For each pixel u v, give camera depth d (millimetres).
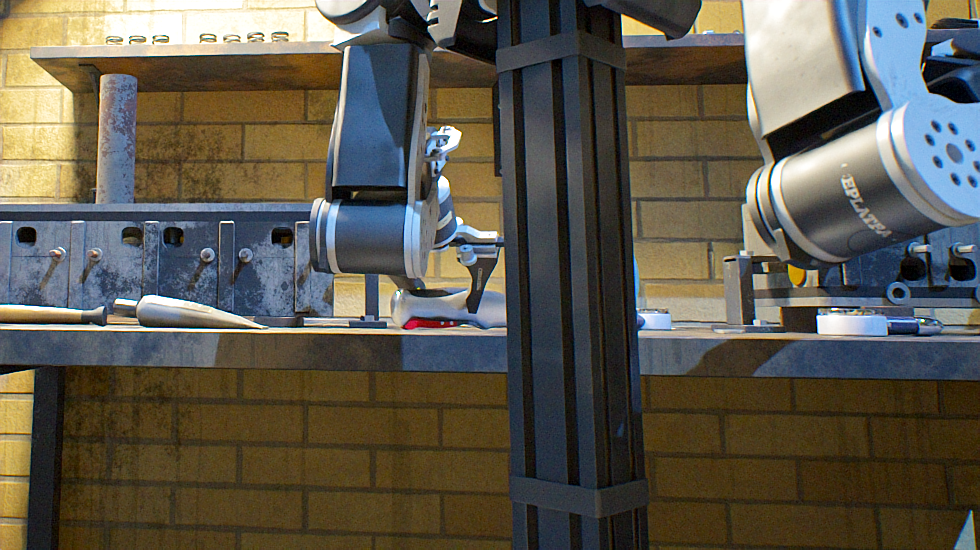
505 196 591
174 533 1428
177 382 1464
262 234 996
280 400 1443
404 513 1399
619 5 531
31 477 1390
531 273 570
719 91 1448
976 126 387
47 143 1547
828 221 403
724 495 1358
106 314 922
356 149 654
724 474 1362
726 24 1463
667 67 1350
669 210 1428
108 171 1037
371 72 675
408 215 631
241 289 989
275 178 1498
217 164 1512
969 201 366
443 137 832
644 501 551
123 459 1454
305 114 1510
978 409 1341
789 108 422
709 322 1397
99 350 811
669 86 1457
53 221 1022
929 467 1336
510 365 575
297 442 1431
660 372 761
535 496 549
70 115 1550
